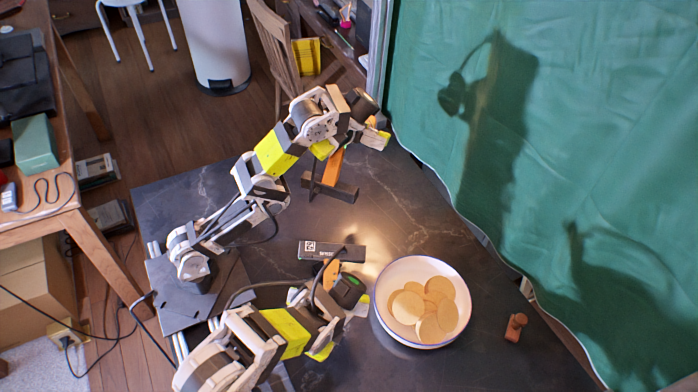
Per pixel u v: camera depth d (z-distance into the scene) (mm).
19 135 1320
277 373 896
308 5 2107
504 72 877
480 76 969
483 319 1013
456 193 1186
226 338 618
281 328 631
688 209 662
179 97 2786
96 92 2789
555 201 895
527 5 775
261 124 2654
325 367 932
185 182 1242
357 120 838
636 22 627
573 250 884
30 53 1464
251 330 569
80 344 1780
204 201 1201
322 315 775
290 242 1127
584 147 785
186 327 950
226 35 2569
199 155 2474
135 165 2409
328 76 2228
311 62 2173
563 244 921
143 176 2361
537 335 993
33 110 1422
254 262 1087
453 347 969
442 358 953
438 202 1228
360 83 1893
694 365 719
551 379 933
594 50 700
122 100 2749
